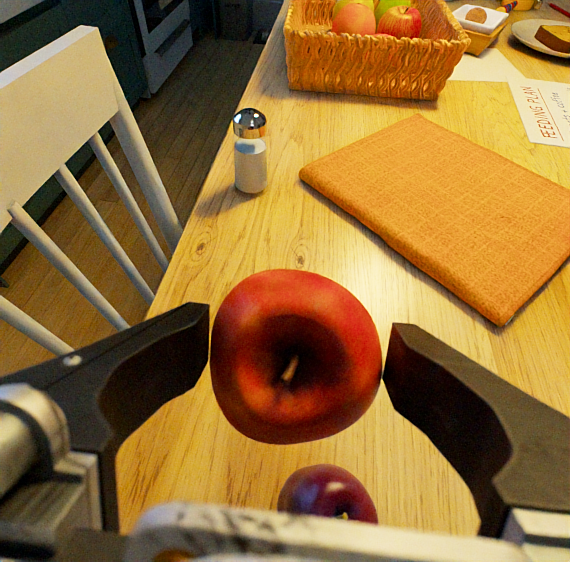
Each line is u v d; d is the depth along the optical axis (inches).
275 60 24.13
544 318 11.65
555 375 10.40
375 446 9.03
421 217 13.76
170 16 78.67
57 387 3.10
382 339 10.98
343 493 6.55
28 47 43.99
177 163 65.44
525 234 13.33
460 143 17.26
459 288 11.73
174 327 4.48
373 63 19.63
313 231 13.87
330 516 6.35
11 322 10.87
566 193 15.01
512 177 15.52
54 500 2.18
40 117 11.40
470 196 14.82
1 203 10.46
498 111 20.57
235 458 8.75
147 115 75.96
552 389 10.13
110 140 69.31
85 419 2.75
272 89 21.40
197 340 4.78
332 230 13.94
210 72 90.33
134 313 45.05
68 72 12.17
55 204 56.48
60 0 48.13
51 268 49.14
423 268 12.46
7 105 10.21
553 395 10.02
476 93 21.95
